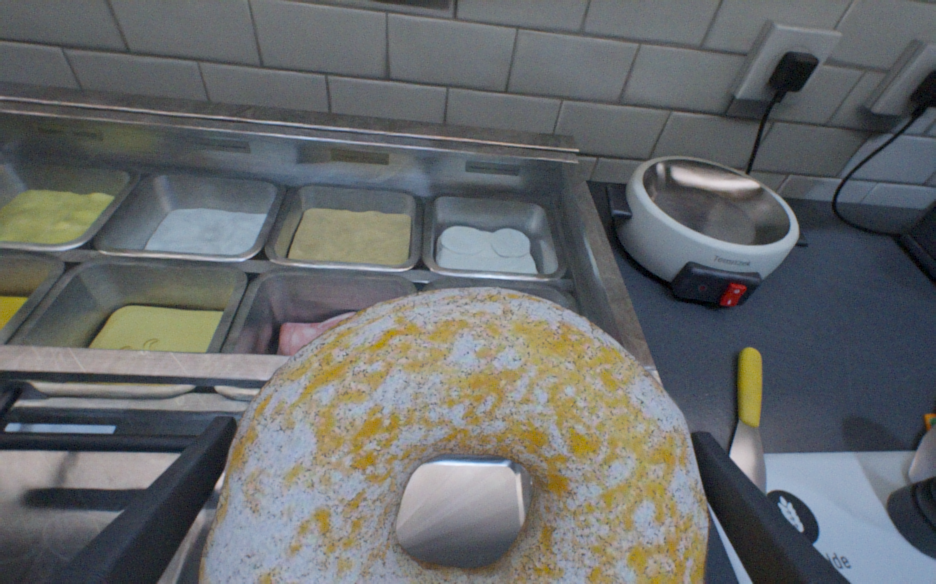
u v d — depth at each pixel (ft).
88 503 1.011
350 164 1.956
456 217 2.077
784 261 1.937
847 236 2.131
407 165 1.968
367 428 0.245
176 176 1.882
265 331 1.578
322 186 1.944
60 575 0.191
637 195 1.680
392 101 1.904
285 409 0.246
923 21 1.739
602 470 0.255
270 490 0.235
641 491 0.250
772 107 1.836
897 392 1.507
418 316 0.268
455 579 0.287
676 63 1.826
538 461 0.271
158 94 1.853
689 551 0.252
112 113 1.726
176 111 1.778
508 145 1.914
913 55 1.777
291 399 0.248
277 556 0.229
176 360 1.040
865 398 1.474
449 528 1.059
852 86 1.919
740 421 1.331
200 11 1.639
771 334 1.626
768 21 1.703
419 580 0.277
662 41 1.764
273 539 0.230
